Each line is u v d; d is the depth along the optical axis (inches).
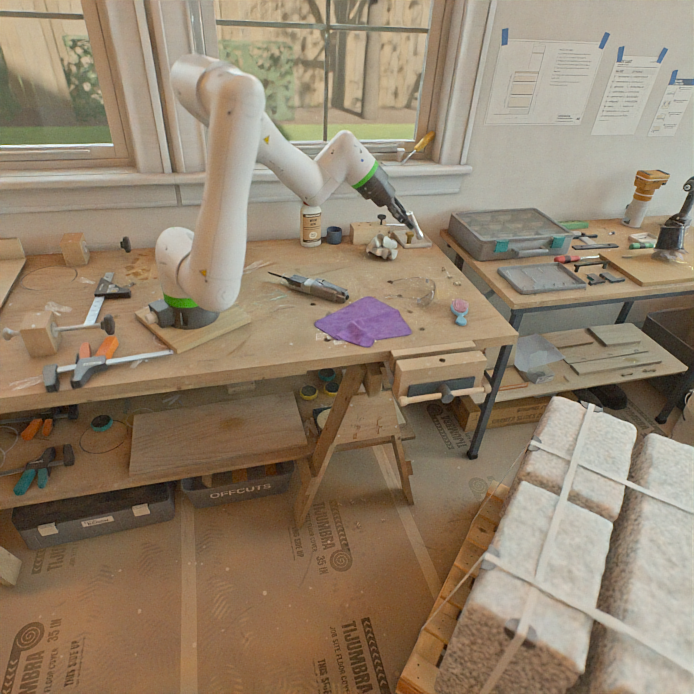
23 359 48.09
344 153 52.98
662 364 89.07
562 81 70.73
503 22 63.94
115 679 55.54
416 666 53.10
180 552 68.13
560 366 87.06
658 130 79.84
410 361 50.93
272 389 78.38
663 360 90.08
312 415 74.12
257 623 61.13
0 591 62.69
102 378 46.43
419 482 79.84
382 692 55.82
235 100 36.75
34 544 66.12
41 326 47.05
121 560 66.79
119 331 52.62
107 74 59.09
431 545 70.89
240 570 66.49
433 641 56.01
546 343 91.63
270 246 71.26
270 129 47.23
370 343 52.64
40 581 63.96
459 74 66.13
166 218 68.13
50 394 44.80
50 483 62.04
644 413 96.00
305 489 67.49
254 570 66.58
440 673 48.17
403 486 75.84
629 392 100.94
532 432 90.28
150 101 58.62
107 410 72.82
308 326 55.17
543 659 37.53
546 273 68.36
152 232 68.81
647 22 68.76
